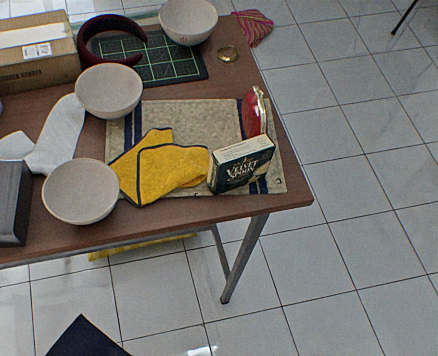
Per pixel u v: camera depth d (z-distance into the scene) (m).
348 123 1.741
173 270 1.427
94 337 1.313
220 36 0.871
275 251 1.469
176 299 1.381
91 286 1.393
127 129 0.749
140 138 0.741
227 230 1.501
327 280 1.426
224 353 1.307
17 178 0.632
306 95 1.805
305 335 1.340
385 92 1.826
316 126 1.729
